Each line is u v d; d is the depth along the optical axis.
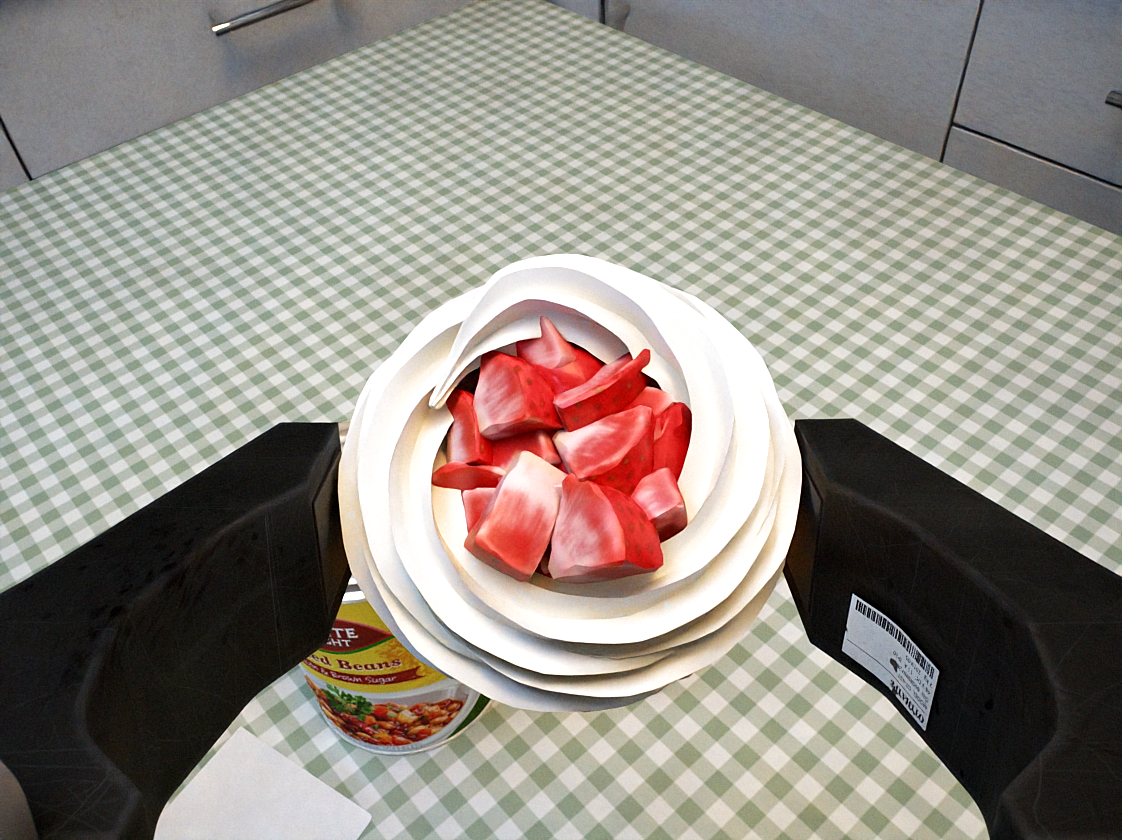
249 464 0.130
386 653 0.306
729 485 0.127
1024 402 0.459
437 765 0.352
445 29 0.794
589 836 0.331
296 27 1.001
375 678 0.315
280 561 0.124
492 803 0.341
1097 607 0.097
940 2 0.823
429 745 0.354
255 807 0.345
